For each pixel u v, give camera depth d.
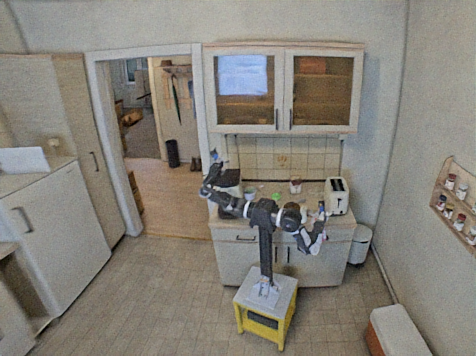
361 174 2.112
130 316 1.566
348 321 1.579
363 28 1.718
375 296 1.769
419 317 1.372
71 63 1.636
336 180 1.787
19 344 1.334
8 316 1.263
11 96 1.550
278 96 1.565
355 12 1.681
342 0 1.655
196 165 4.135
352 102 1.575
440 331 1.184
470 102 1.071
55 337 1.460
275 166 2.077
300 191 1.940
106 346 1.400
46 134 1.653
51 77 1.504
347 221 1.594
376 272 2.011
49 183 1.443
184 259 2.155
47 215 1.424
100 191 1.976
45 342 1.443
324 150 2.028
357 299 1.756
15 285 1.380
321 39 1.750
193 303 1.707
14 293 1.405
